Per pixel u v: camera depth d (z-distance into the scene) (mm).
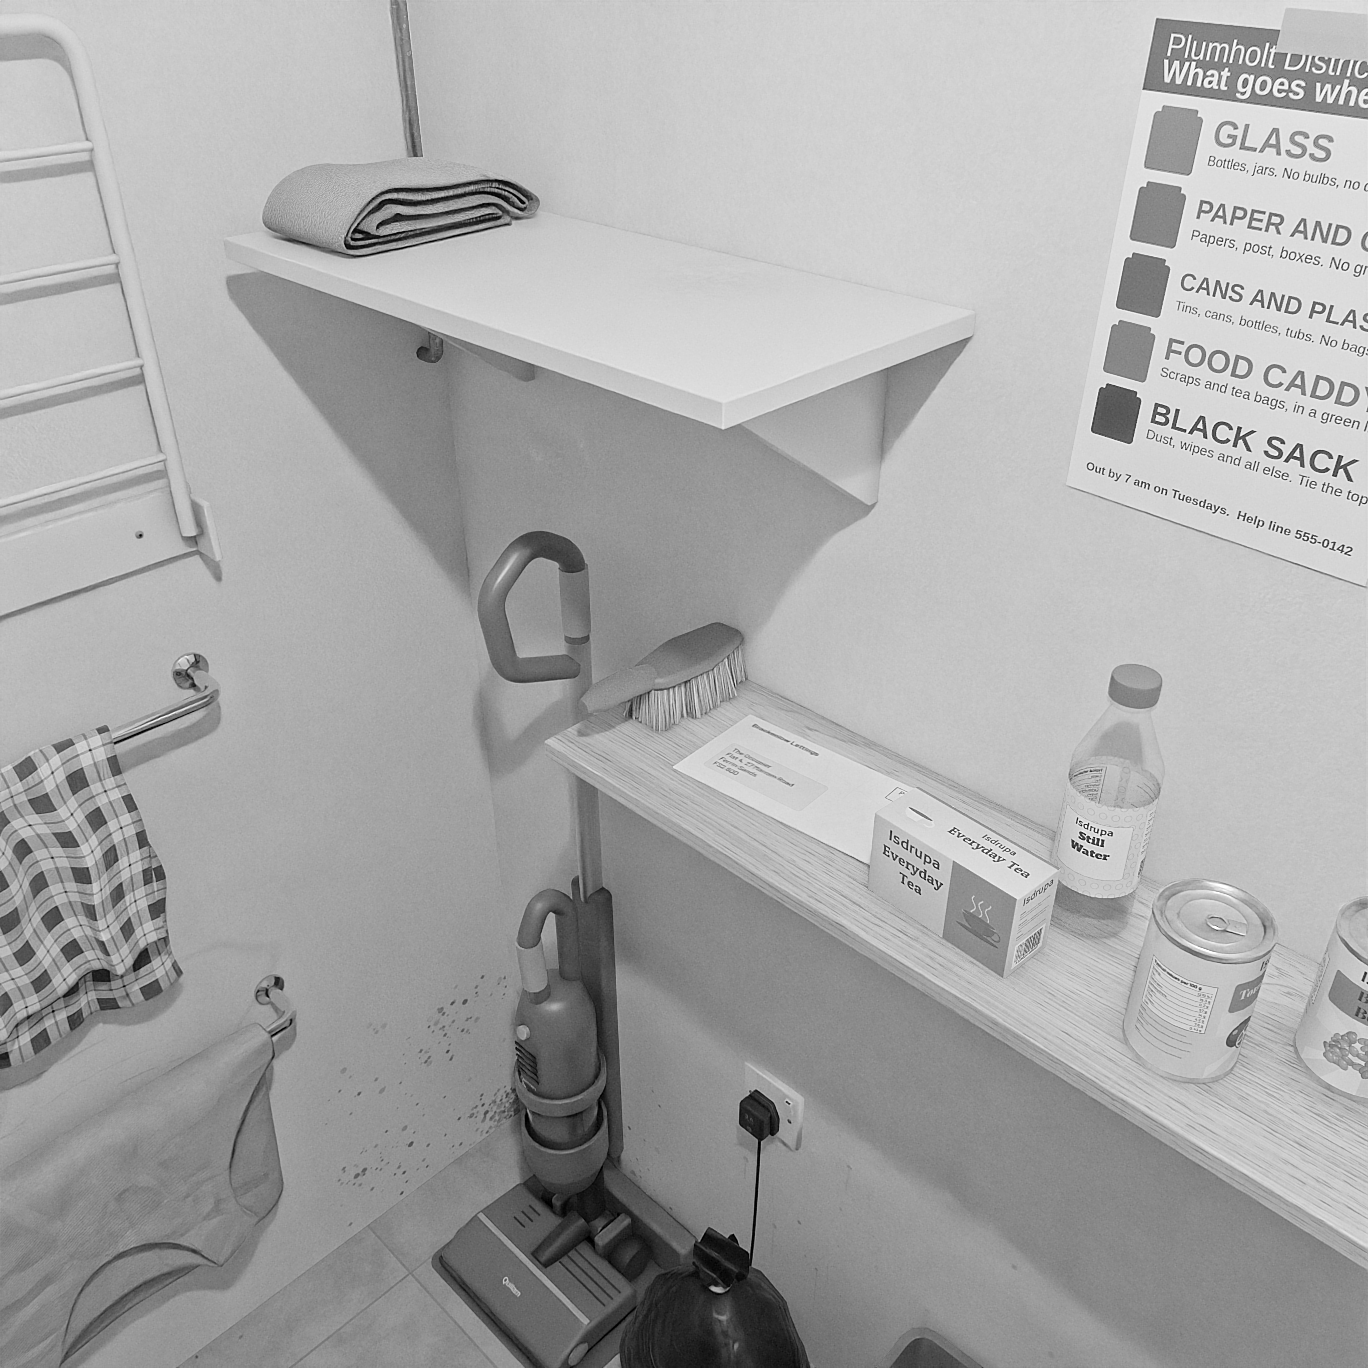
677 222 1084
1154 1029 820
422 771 1619
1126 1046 851
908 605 1066
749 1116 1500
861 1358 1606
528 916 1462
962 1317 1413
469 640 1592
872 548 1070
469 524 1504
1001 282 890
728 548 1198
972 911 903
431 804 1653
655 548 1275
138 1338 1634
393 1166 1877
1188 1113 804
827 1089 1429
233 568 1316
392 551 1455
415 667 1545
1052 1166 1210
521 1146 2002
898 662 1099
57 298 1096
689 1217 1797
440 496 1475
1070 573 942
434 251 1065
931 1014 1249
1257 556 835
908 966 917
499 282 981
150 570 1252
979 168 868
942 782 1103
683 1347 1415
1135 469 870
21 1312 1358
